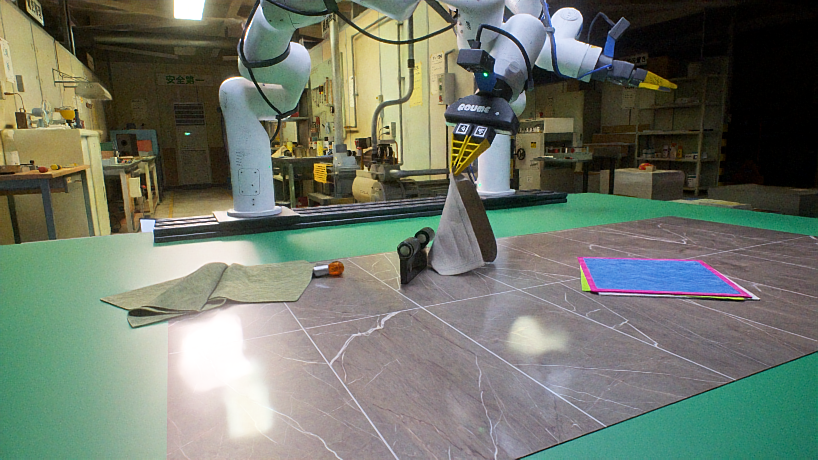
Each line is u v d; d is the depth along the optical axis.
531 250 0.900
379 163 2.923
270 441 0.345
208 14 7.519
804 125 10.113
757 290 0.644
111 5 6.478
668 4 7.324
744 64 11.040
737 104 11.255
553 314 0.576
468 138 0.791
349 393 0.408
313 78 6.157
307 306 0.625
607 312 0.578
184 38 7.913
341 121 4.543
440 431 0.352
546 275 0.737
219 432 0.358
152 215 6.308
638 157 8.567
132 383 0.436
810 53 9.896
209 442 0.346
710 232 1.020
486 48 0.850
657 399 0.387
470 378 0.428
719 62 7.572
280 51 1.045
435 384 0.419
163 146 10.815
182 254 0.942
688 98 7.706
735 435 0.341
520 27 0.808
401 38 3.807
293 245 0.998
